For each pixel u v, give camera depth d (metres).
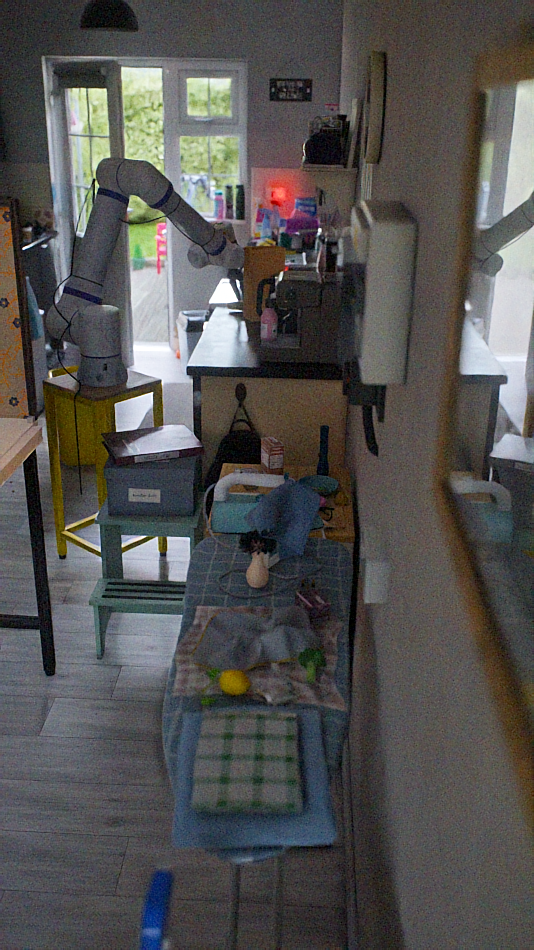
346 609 1.834
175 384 6.120
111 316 3.358
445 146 1.055
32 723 2.793
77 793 2.515
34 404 2.672
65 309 3.469
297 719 1.464
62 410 4.606
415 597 1.188
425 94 1.268
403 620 1.316
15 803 2.476
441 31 1.124
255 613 1.807
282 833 1.249
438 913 0.917
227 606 1.834
